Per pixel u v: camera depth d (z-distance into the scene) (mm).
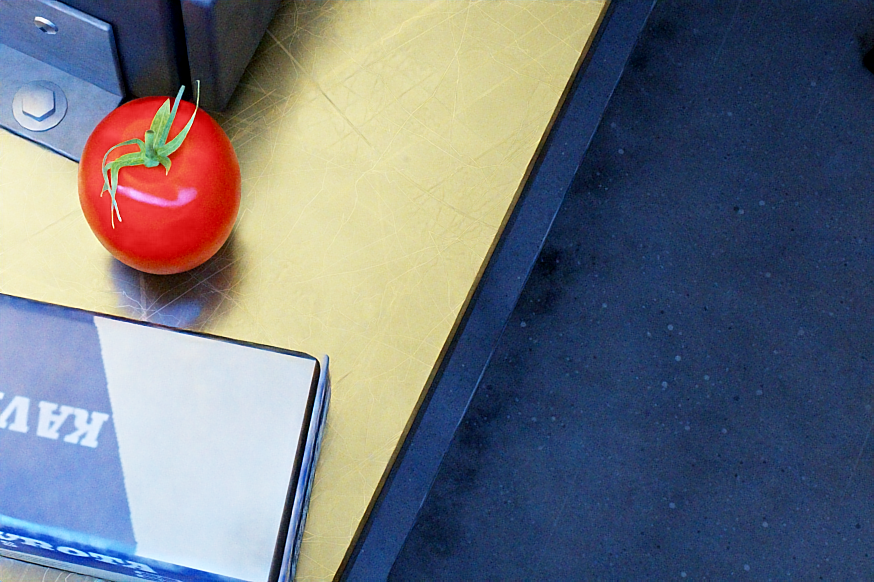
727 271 1665
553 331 1658
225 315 647
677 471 1609
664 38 1743
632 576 1583
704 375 1635
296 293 648
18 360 591
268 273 651
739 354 1639
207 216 594
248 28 637
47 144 670
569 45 672
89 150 597
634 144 1711
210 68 622
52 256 659
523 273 1579
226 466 575
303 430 580
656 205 1690
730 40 1738
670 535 1592
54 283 656
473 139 663
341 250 652
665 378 1637
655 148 1708
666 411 1627
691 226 1681
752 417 1620
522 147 660
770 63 1727
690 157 1703
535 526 1602
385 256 650
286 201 660
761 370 1633
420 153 662
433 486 1620
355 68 675
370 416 632
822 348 1636
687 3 1753
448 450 1619
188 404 582
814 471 1601
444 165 660
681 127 1713
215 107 653
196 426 580
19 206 666
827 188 1684
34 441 582
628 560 1587
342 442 630
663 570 1582
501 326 1565
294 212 658
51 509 574
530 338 1657
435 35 677
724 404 1626
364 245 652
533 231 1591
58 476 578
